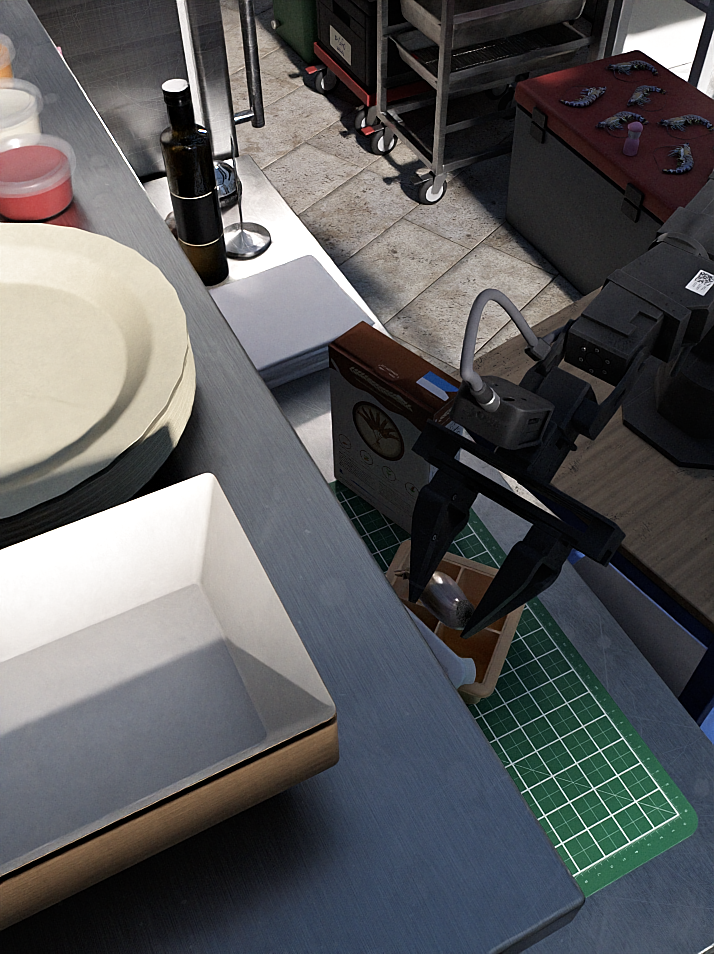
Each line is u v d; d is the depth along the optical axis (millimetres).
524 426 509
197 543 365
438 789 355
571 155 2389
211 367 507
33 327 484
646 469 1038
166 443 438
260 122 1454
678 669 1570
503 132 3153
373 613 405
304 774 313
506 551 945
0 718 333
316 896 330
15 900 277
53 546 341
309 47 3408
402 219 2833
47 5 1160
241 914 326
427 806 351
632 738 812
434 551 630
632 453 1053
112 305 489
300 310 1128
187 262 567
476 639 839
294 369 1094
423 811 349
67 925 324
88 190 618
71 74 721
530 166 2581
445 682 384
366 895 330
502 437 510
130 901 329
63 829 307
